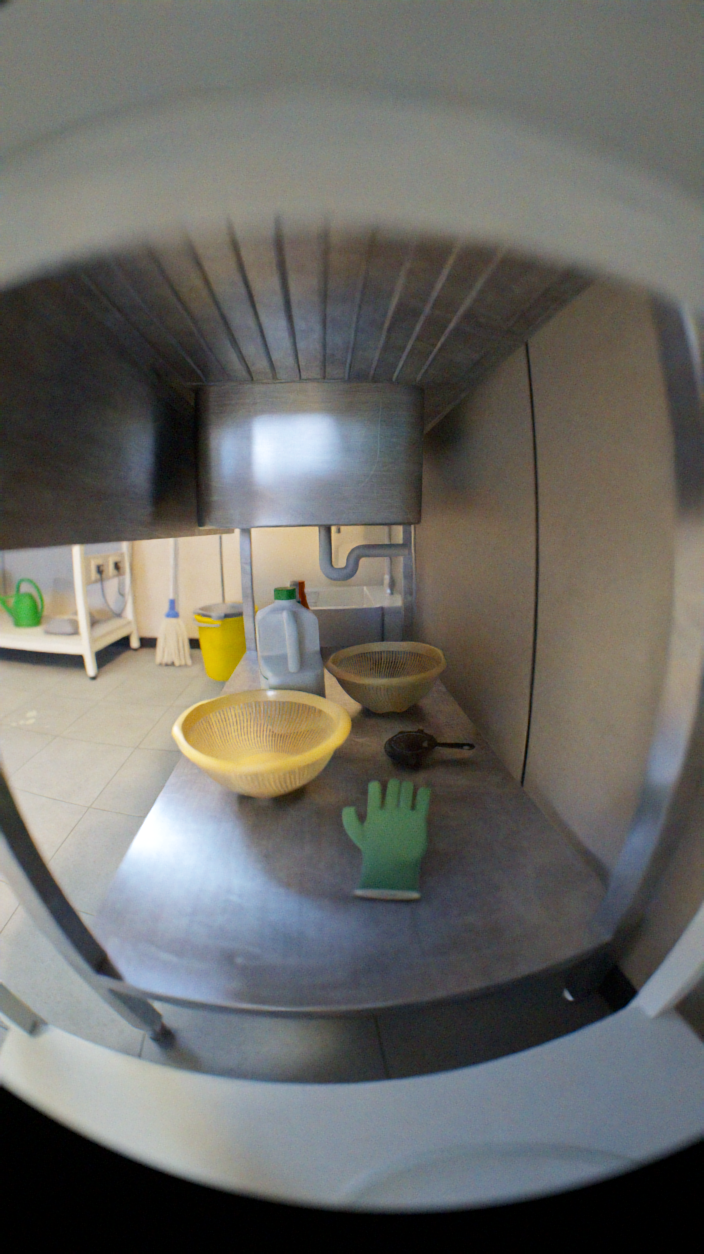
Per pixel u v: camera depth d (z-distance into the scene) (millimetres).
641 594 356
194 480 833
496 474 714
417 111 67
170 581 1643
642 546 355
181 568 1832
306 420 737
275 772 440
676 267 96
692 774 223
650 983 153
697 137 57
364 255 340
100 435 425
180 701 1237
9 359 230
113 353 436
